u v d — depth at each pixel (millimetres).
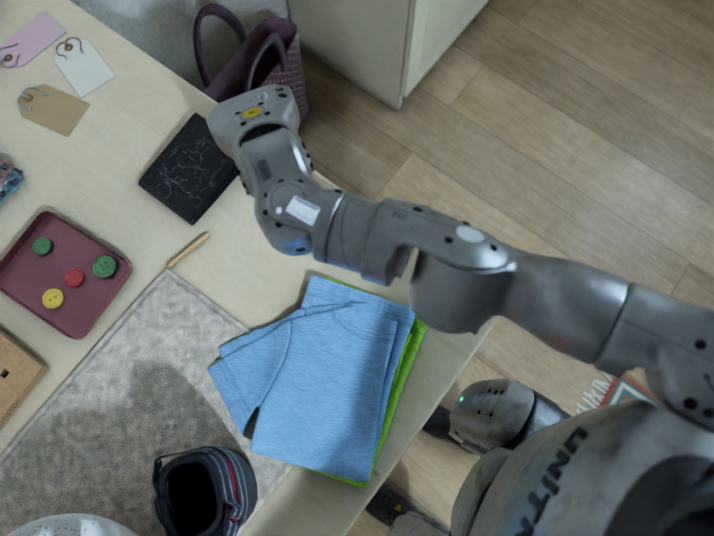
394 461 592
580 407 1438
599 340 381
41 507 577
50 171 694
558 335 395
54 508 577
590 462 370
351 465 568
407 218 418
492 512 491
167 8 1264
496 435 763
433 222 418
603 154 1649
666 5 1806
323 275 652
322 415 586
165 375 615
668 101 1701
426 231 410
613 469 353
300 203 429
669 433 349
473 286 397
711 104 1697
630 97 1705
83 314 636
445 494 1382
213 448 525
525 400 759
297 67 1470
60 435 598
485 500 566
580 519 348
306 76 1735
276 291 647
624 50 1755
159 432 598
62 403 608
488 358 1478
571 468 381
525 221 1589
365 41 1508
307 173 451
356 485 579
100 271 648
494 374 1466
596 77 1727
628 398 1436
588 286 387
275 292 646
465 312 410
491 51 1756
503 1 1813
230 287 648
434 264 401
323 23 1566
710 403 347
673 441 345
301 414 586
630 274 1542
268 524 575
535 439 510
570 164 1640
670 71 1732
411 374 618
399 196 1615
